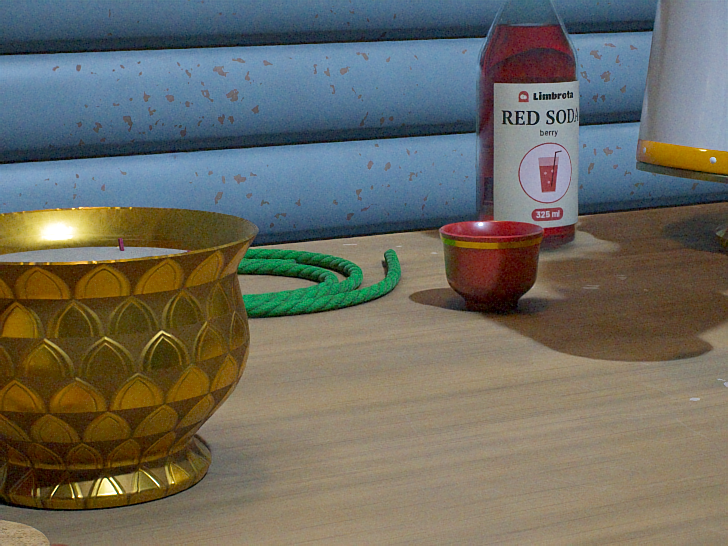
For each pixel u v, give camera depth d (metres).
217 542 0.523
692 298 0.886
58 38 1.189
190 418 0.559
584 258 1.008
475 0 1.331
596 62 1.393
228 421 0.661
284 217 1.286
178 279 0.540
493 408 0.675
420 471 0.593
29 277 0.523
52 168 1.206
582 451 0.614
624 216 1.169
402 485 0.577
